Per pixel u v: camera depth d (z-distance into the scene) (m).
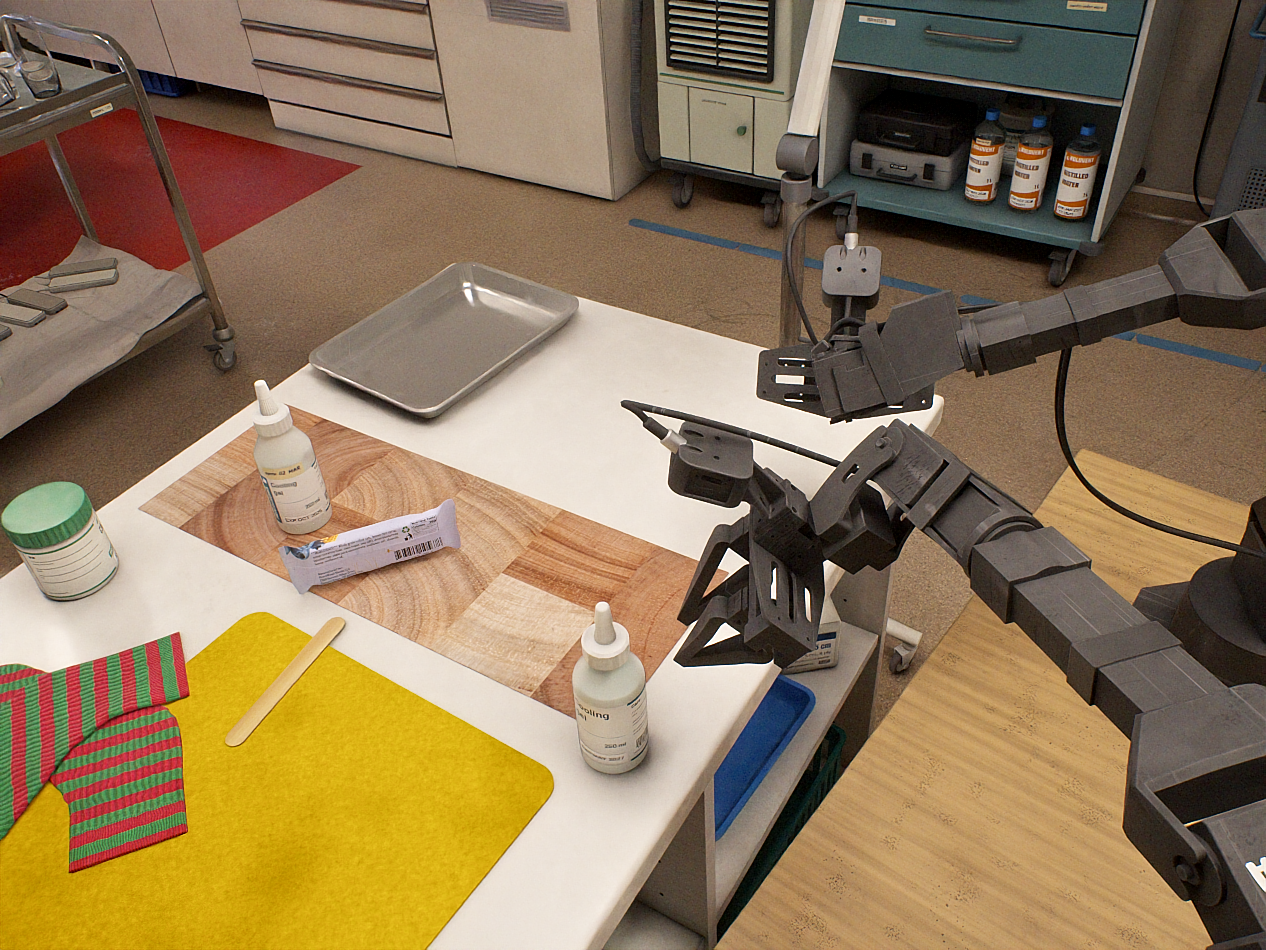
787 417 1.160
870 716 1.509
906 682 1.876
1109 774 0.903
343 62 3.642
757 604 0.663
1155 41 2.513
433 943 0.729
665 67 3.055
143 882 0.774
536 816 0.800
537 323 1.335
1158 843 0.394
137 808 0.817
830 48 1.372
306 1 3.570
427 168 3.679
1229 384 2.483
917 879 0.841
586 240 3.209
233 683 0.913
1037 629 0.505
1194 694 0.443
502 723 0.868
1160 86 2.841
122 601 1.000
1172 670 0.456
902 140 2.961
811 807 1.438
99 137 4.073
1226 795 0.413
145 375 2.775
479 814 0.801
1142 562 1.089
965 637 1.026
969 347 0.766
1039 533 0.547
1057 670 0.990
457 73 3.414
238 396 2.676
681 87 3.065
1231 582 0.951
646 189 3.454
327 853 0.783
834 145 3.010
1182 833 0.380
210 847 0.793
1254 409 2.407
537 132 3.380
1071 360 2.592
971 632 1.031
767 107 2.958
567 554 1.013
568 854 0.775
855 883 0.841
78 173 3.818
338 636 0.951
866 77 3.062
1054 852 0.852
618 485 1.088
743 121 3.022
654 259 3.095
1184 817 0.413
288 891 0.762
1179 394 2.464
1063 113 3.031
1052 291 2.839
